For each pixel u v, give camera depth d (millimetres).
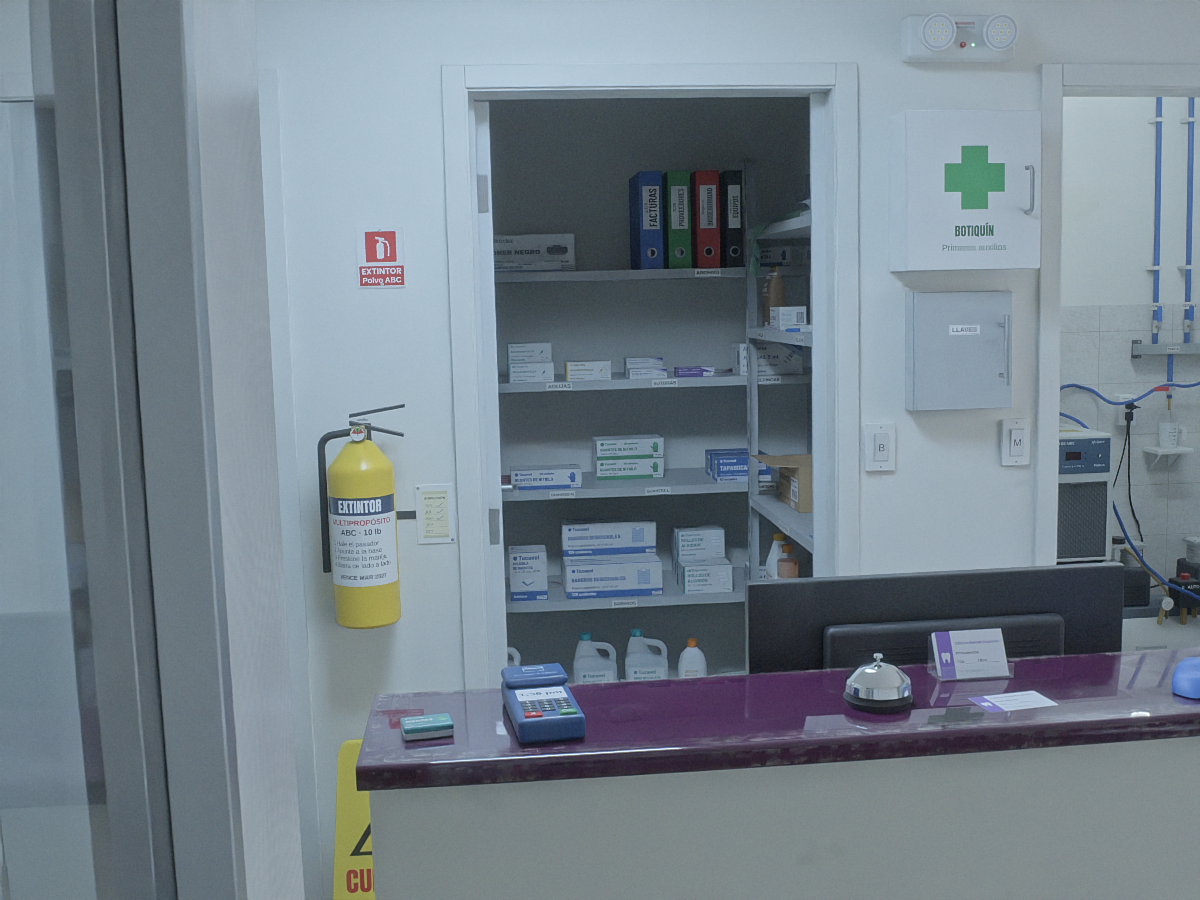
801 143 4500
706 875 1432
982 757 1448
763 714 1480
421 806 1389
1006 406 2946
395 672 2956
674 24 2842
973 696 1521
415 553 2927
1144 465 4772
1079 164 4608
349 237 2828
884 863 1452
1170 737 1432
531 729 1394
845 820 1440
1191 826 1486
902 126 2819
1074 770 1462
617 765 1369
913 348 2927
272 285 2812
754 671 1689
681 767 1377
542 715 1402
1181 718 1430
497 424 3037
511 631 4607
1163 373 4736
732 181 4103
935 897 1463
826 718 1459
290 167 2797
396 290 2852
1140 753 1467
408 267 2849
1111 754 1464
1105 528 4306
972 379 2931
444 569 2938
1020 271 2989
